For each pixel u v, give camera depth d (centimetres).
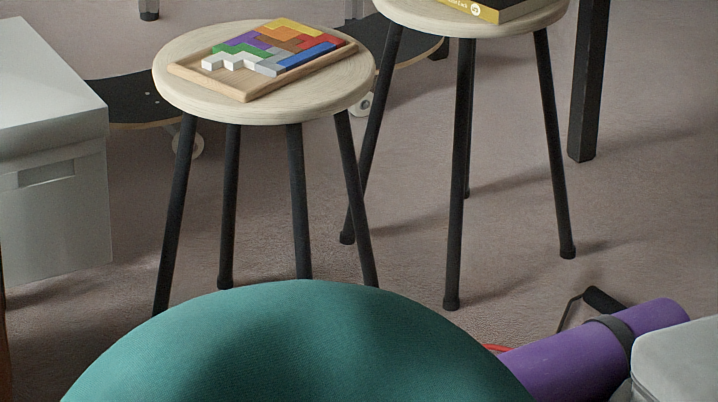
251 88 217.0
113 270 267.5
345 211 285.6
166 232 233.0
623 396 227.8
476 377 180.8
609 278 267.9
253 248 274.4
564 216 269.4
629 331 235.0
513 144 308.6
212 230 279.2
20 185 256.5
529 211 286.6
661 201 290.6
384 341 178.0
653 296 263.4
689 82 333.5
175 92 218.9
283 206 286.8
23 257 261.2
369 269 249.9
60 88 261.4
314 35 231.3
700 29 357.2
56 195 259.3
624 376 233.7
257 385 170.7
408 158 303.0
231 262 260.3
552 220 284.0
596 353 231.7
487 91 328.4
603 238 279.0
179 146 227.8
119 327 253.1
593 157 303.6
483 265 270.8
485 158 303.5
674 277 268.6
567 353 230.3
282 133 310.9
